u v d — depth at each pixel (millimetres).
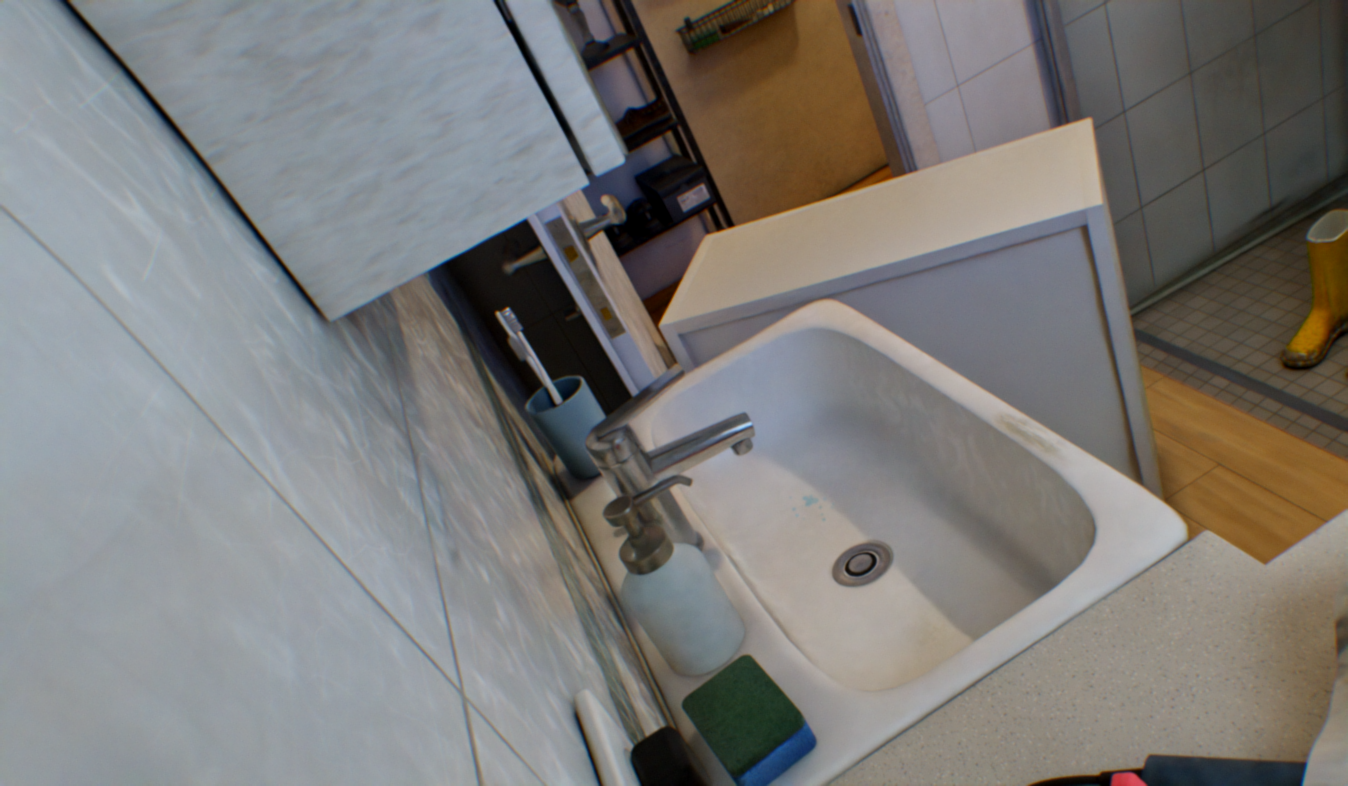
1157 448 2162
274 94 387
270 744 171
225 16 372
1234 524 1916
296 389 324
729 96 3654
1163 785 551
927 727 681
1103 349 1633
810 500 1171
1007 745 647
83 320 203
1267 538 1861
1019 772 628
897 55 2035
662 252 3735
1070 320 1607
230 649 177
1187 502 2006
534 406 1105
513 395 1395
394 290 768
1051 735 640
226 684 169
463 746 269
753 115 3720
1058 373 1676
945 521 1051
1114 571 728
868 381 1185
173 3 365
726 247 1882
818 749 701
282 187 402
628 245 3386
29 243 204
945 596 970
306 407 323
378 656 248
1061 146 1665
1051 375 1680
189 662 162
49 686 128
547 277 1949
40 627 134
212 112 382
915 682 717
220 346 275
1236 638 646
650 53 3166
